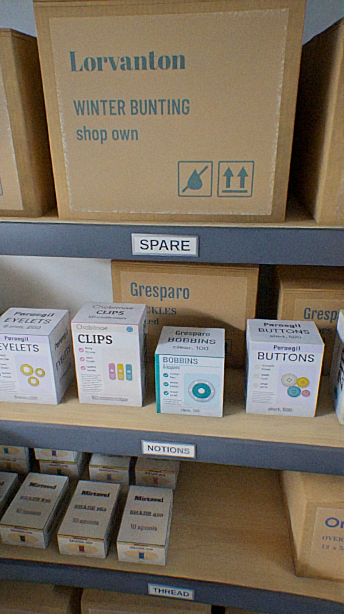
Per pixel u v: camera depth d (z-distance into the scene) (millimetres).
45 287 1206
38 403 868
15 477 1115
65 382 901
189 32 556
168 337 840
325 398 875
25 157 649
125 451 805
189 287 914
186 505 1102
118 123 610
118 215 662
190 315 940
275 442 764
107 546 986
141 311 832
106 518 998
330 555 904
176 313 944
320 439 769
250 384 807
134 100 595
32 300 1227
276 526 1046
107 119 609
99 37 571
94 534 962
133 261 920
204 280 902
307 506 859
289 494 1023
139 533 963
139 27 561
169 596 945
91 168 639
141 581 941
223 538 1019
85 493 1063
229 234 619
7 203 680
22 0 942
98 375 836
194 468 1212
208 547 999
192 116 594
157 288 928
